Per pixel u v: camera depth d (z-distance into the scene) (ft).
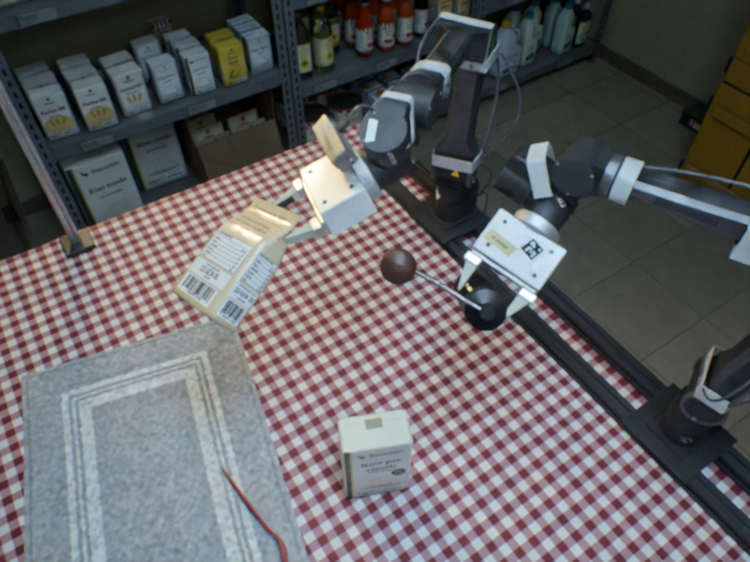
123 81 6.854
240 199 4.637
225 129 9.261
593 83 10.936
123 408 3.476
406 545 3.010
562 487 3.201
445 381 3.613
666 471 3.241
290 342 3.790
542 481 3.222
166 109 7.264
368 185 2.576
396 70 10.572
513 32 9.912
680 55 10.131
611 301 7.704
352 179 2.565
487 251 2.706
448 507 3.132
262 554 2.968
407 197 4.535
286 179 4.788
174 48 7.244
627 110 10.390
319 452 3.323
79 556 2.959
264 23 8.874
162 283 4.095
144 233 4.399
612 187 2.462
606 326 7.453
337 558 2.970
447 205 4.183
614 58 11.202
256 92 7.725
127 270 4.169
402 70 9.630
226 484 3.192
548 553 2.988
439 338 3.813
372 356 3.725
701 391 2.833
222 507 3.114
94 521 3.067
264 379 3.618
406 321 3.897
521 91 10.753
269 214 2.728
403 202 4.513
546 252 2.670
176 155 8.420
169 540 3.008
